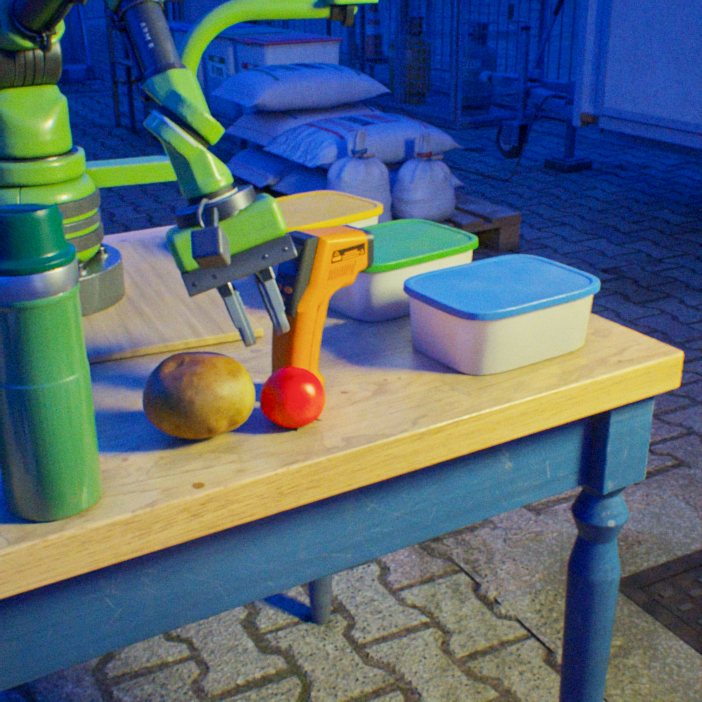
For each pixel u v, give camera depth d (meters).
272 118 4.304
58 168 1.084
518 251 4.025
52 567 0.741
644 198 4.795
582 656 1.181
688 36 3.520
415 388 0.966
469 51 6.564
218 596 0.881
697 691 1.688
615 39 3.806
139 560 0.826
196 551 0.853
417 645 1.799
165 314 1.128
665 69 3.634
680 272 3.753
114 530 0.758
